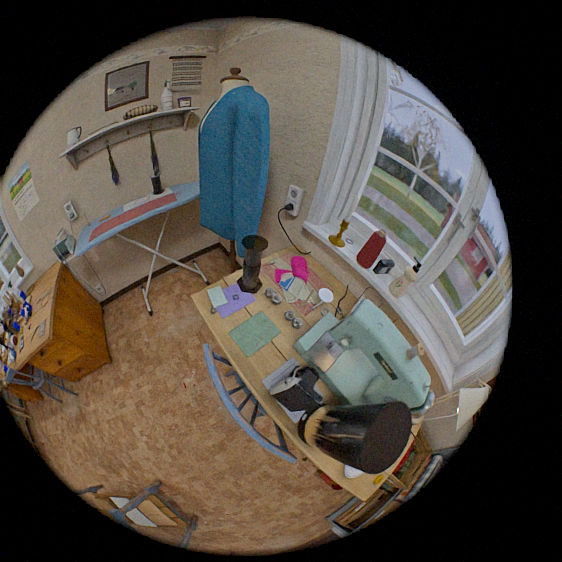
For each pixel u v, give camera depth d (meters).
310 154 0.511
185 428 0.820
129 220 0.715
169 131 0.714
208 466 0.649
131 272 1.356
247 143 0.368
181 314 1.362
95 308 1.115
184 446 0.730
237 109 0.286
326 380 0.419
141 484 0.390
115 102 0.288
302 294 0.647
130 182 0.827
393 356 0.237
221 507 0.384
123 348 1.112
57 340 0.488
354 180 0.522
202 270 1.669
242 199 0.509
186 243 1.573
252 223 0.582
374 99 0.173
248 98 0.259
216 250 1.858
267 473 0.629
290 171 0.647
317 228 0.676
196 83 0.470
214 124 0.342
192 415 0.889
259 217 0.587
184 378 1.049
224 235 0.728
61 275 0.689
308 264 0.758
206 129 0.368
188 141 0.855
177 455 0.672
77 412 0.611
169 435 0.764
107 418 0.708
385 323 0.283
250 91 0.248
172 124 0.672
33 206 0.296
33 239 0.416
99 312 1.167
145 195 0.920
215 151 0.414
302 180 0.625
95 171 0.579
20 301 0.405
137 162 0.753
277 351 0.512
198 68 0.351
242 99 0.260
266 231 1.046
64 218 0.593
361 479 0.176
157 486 0.393
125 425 0.724
